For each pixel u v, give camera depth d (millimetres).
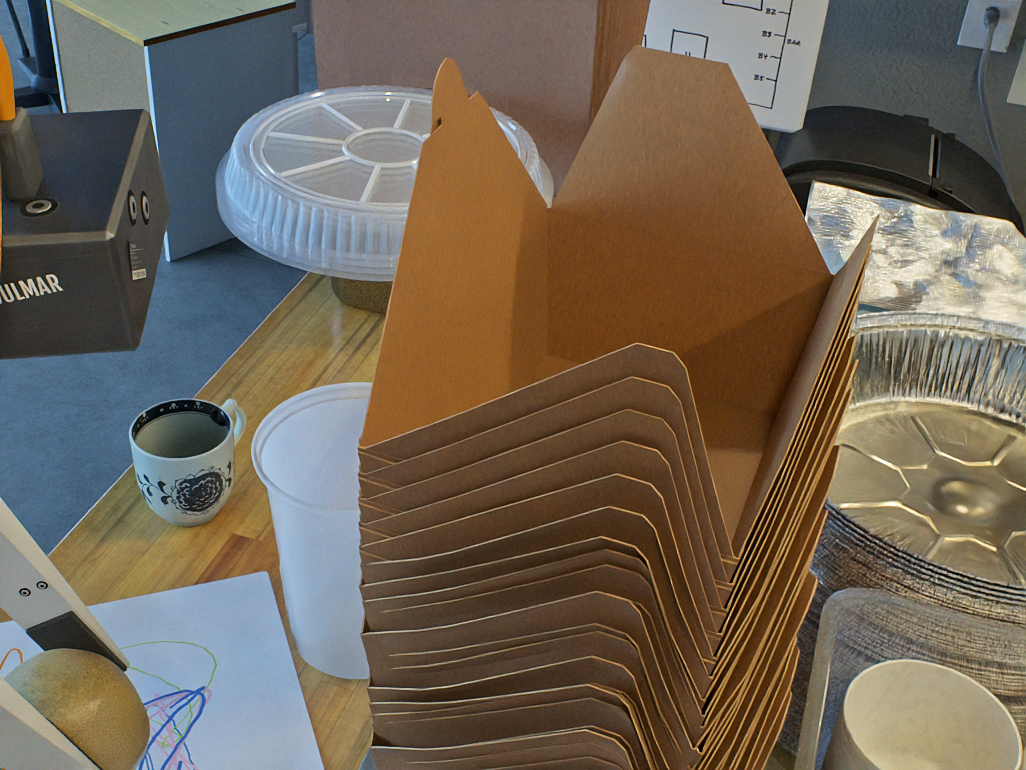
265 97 3170
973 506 675
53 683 402
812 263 494
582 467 349
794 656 486
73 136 318
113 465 2547
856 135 1098
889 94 1228
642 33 1025
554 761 424
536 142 937
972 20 1166
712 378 527
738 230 498
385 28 917
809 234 490
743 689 423
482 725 439
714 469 493
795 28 1090
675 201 502
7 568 408
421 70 929
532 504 363
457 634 412
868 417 732
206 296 3071
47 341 294
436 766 462
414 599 411
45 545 2353
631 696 395
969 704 570
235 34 3020
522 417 353
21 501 2445
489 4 878
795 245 493
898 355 746
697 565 361
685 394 325
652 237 511
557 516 365
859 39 1209
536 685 412
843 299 364
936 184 1051
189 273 3151
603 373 330
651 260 515
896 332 742
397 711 455
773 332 510
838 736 552
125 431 2636
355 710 744
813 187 1017
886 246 1008
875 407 743
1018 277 985
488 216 461
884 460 700
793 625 443
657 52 482
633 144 498
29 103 3793
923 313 746
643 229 511
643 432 335
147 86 2939
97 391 2740
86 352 297
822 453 396
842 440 714
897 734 587
